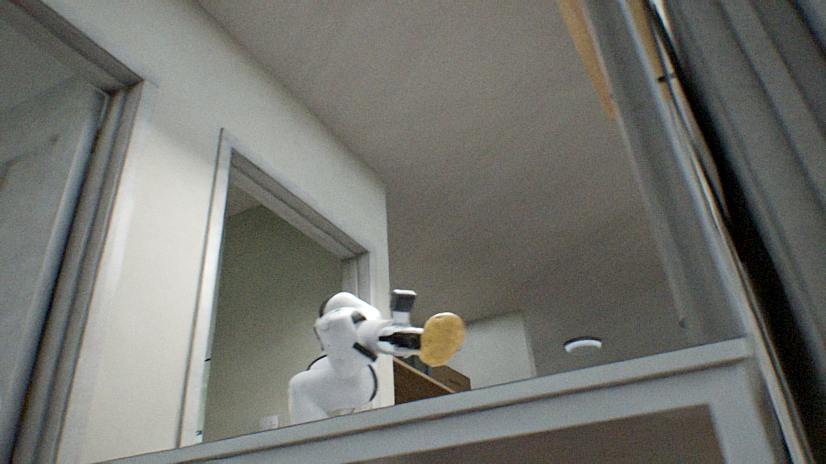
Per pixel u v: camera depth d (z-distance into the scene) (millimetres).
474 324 4787
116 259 1576
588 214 3614
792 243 689
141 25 1952
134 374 1534
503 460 813
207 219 1943
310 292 2922
